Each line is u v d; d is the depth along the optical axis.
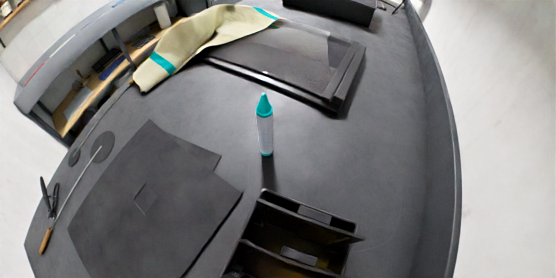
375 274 0.160
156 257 0.155
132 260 0.148
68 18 0.619
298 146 0.238
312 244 0.177
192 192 0.198
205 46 0.309
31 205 0.191
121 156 0.213
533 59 0.058
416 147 0.245
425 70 0.330
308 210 0.120
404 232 0.183
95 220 0.162
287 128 0.251
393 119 0.270
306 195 0.207
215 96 0.276
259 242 0.177
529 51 0.062
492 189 0.104
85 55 0.948
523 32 0.064
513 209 0.071
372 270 0.163
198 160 0.218
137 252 0.154
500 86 0.114
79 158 0.208
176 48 0.297
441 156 0.200
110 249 0.148
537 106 0.059
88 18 0.792
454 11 0.231
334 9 0.450
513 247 0.056
